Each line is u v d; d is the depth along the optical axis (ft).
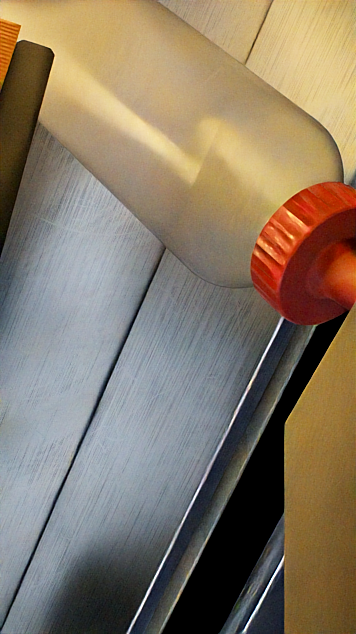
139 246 1.951
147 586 1.998
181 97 1.825
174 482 1.953
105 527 2.084
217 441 1.880
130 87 1.763
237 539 2.019
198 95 1.840
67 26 1.647
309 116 1.750
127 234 1.922
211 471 1.901
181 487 1.940
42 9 1.611
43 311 1.918
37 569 2.232
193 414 1.923
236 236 1.858
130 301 2.011
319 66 1.738
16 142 0.184
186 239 1.943
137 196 1.889
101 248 1.909
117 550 2.058
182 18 1.743
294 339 1.832
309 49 1.753
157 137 1.843
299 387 1.872
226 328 1.870
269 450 1.923
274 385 1.861
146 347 2.012
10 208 0.174
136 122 1.805
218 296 1.885
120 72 1.738
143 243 1.952
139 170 1.861
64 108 1.721
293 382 1.856
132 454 2.033
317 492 0.226
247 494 1.960
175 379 1.956
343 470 0.215
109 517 2.076
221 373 1.877
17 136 0.185
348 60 1.697
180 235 1.954
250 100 1.841
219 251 1.885
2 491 2.103
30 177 1.757
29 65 0.200
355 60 1.688
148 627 2.071
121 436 2.056
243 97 1.852
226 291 1.872
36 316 1.916
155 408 1.992
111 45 1.703
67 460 2.150
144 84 1.773
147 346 2.010
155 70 1.770
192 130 1.873
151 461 1.997
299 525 0.230
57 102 1.708
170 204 1.936
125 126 1.798
